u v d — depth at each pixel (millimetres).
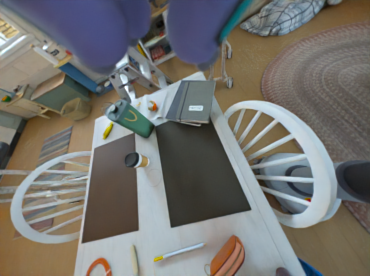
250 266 321
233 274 272
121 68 905
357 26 1206
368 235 730
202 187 425
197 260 359
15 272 1407
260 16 1572
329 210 269
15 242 1573
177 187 453
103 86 2354
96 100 2251
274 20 1408
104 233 478
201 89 513
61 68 1834
